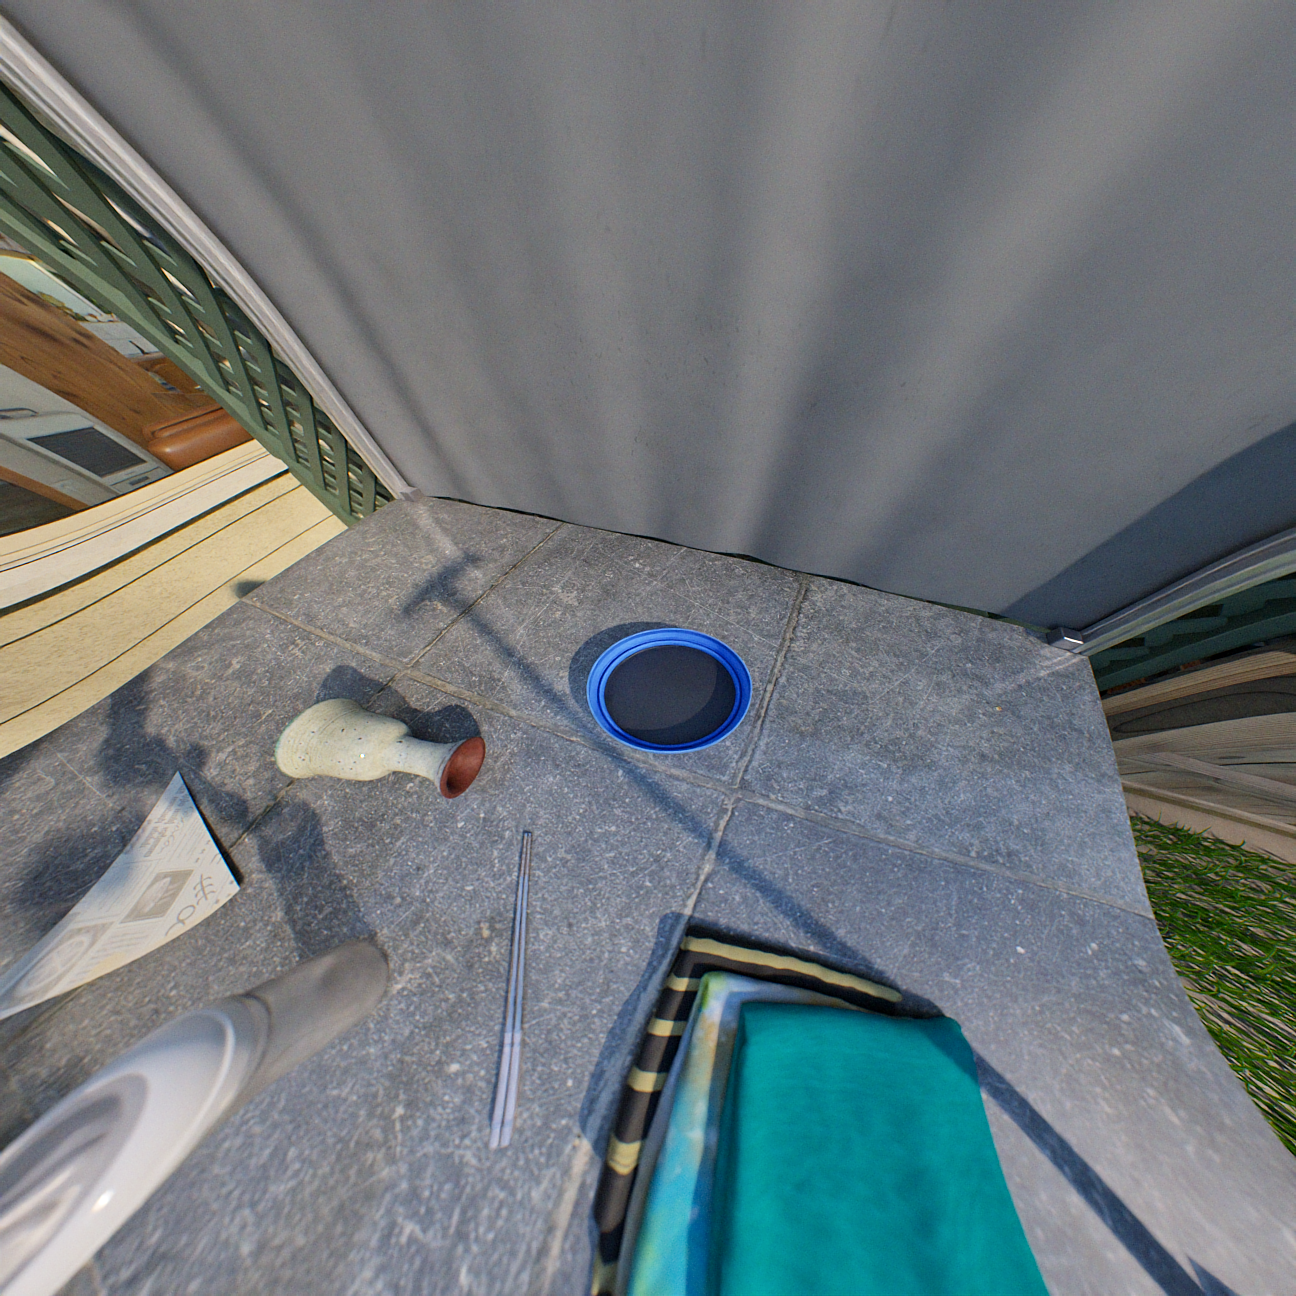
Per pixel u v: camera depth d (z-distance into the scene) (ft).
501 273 0.964
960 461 1.058
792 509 1.475
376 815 1.052
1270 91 0.455
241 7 0.684
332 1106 0.636
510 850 1.000
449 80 0.640
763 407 1.145
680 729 1.240
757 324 0.912
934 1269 0.499
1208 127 0.472
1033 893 0.878
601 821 1.057
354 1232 0.565
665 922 0.882
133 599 2.459
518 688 1.361
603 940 0.854
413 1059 0.678
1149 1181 0.592
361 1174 0.592
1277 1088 2.045
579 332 1.076
